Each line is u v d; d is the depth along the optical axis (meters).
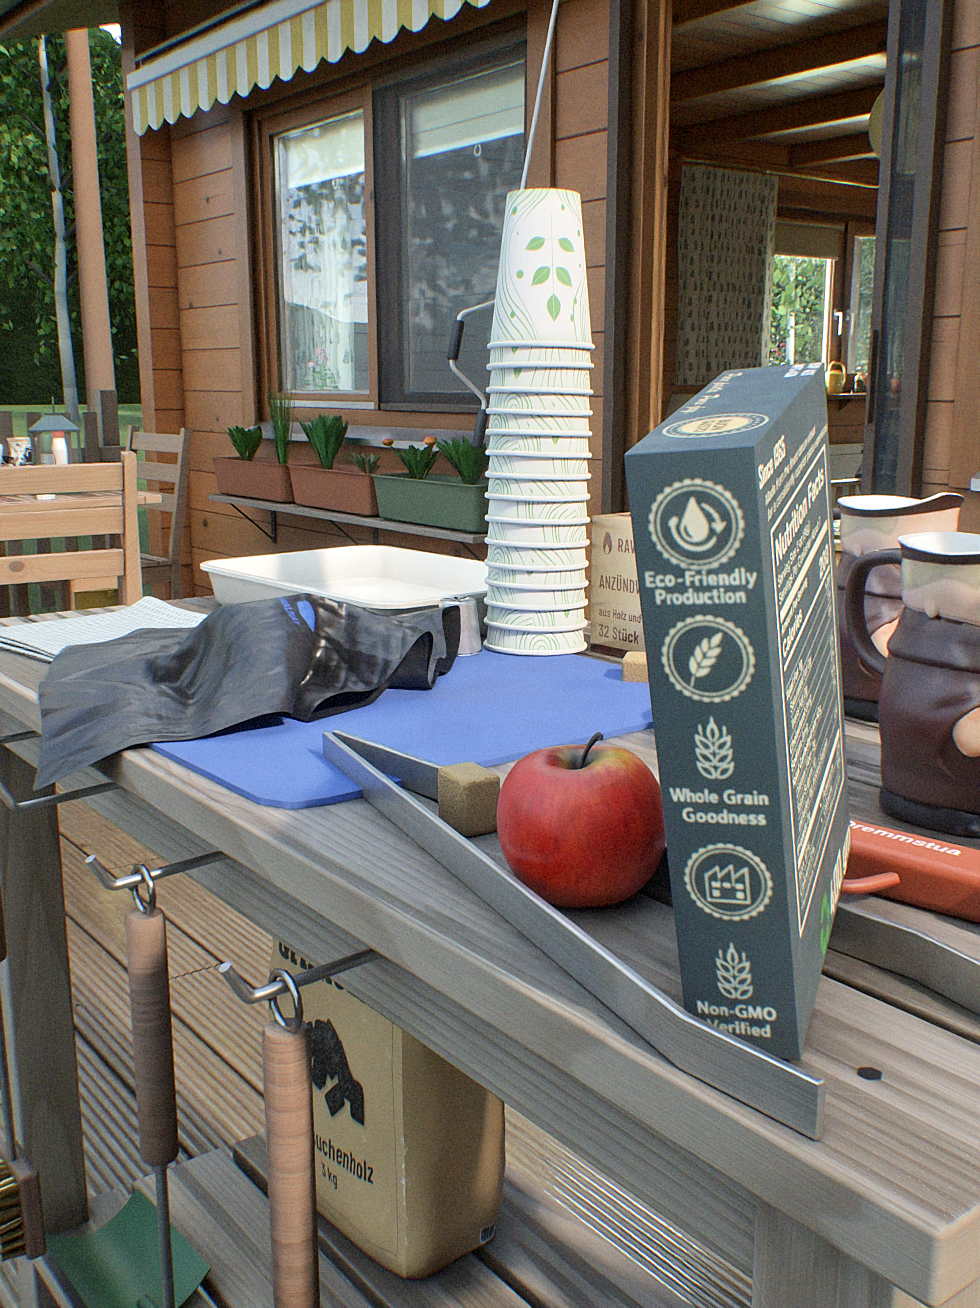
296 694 0.778
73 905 2.617
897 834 0.534
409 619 0.938
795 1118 0.359
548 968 0.460
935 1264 0.321
